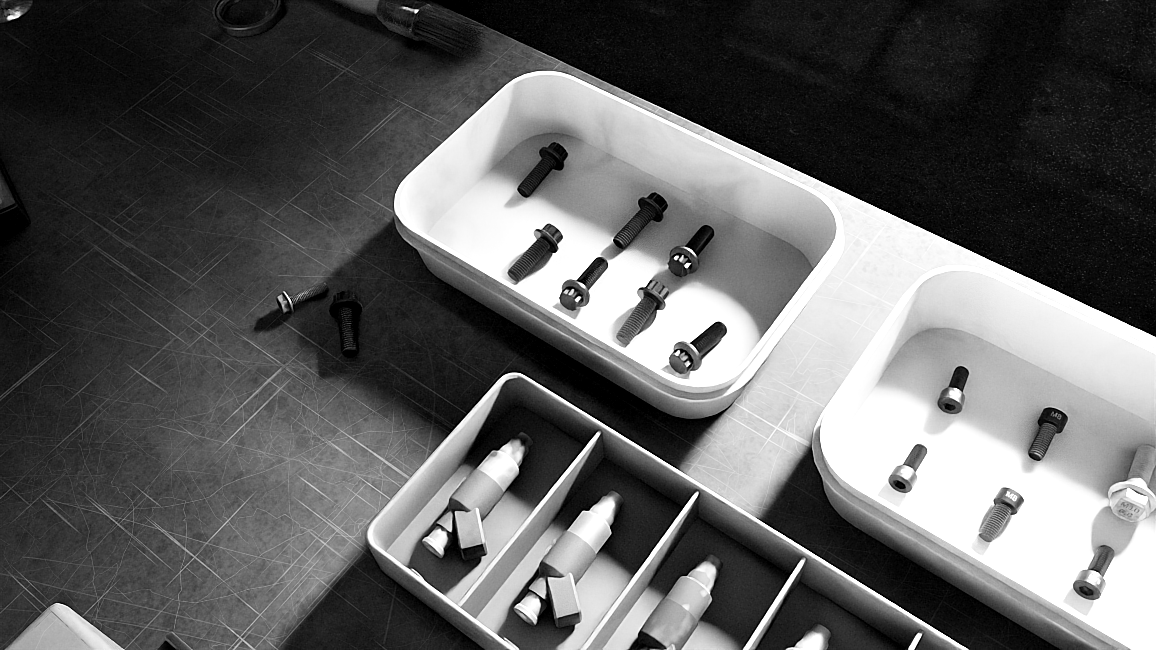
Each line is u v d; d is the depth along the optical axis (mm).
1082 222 1772
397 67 743
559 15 2159
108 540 541
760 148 1911
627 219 645
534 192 662
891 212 1806
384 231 655
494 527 530
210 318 622
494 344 600
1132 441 540
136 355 609
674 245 631
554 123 685
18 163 707
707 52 2069
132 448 573
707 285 612
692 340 578
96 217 674
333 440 569
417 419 574
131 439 576
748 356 582
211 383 595
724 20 2123
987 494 527
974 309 569
